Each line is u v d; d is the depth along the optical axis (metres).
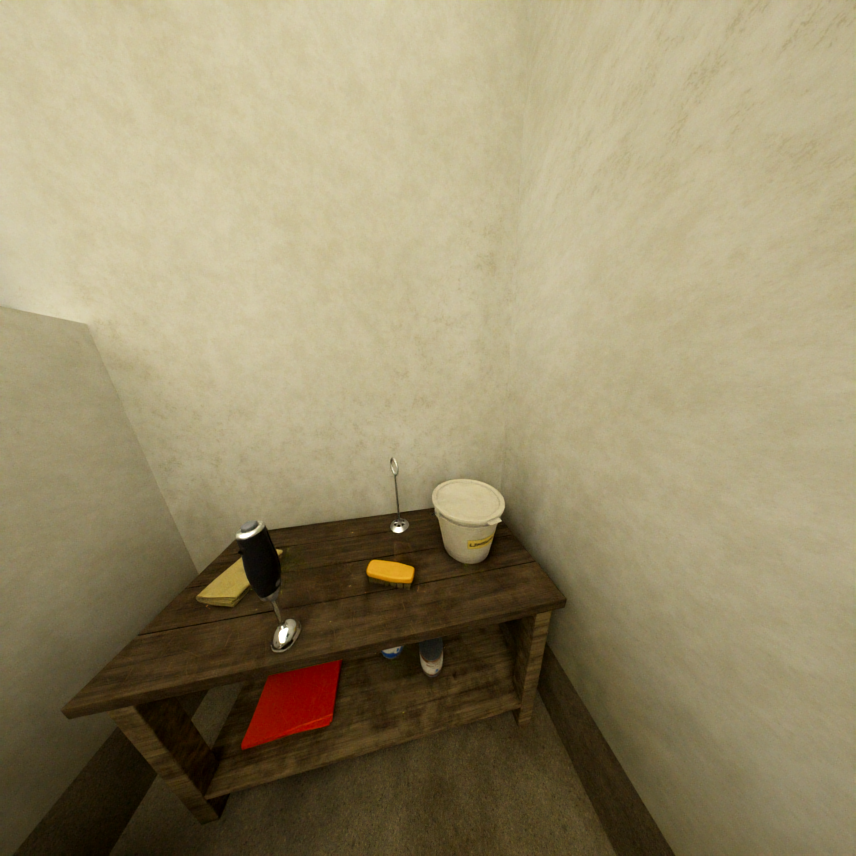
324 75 0.579
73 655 0.558
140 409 0.721
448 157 0.673
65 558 0.560
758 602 0.296
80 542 0.589
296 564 0.722
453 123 0.652
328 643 0.490
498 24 0.607
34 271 0.589
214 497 0.842
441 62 0.610
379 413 0.860
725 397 0.312
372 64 0.588
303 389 0.789
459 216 0.721
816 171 0.231
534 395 0.747
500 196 0.725
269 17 0.535
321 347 0.761
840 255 0.223
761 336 0.277
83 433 0.613
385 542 0.806
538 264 0.671
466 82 0.630
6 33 0.477
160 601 0.769
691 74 0.316
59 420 0.571
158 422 0.740
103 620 0.620
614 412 0.477
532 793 0.647
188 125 0.563
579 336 0.549
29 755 0.481
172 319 0.670
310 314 0.728
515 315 0.816
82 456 0.608
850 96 0.211
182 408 0.741
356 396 0.827
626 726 0.502
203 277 0.654
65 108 0.521
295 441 0.835
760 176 0.266
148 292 0.642
